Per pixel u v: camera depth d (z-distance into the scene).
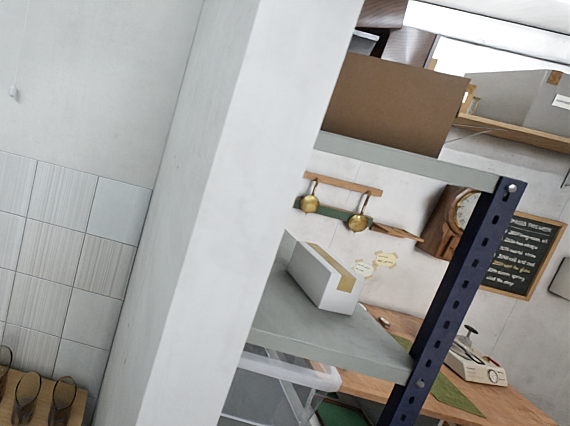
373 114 0.384
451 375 1.051
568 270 1.276
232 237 0.243
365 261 1.366
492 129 1.031
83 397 0.712
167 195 0.428
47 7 0.620
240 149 0.232
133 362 0.366
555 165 1.250
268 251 0.242
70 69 0.634
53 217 0.682
